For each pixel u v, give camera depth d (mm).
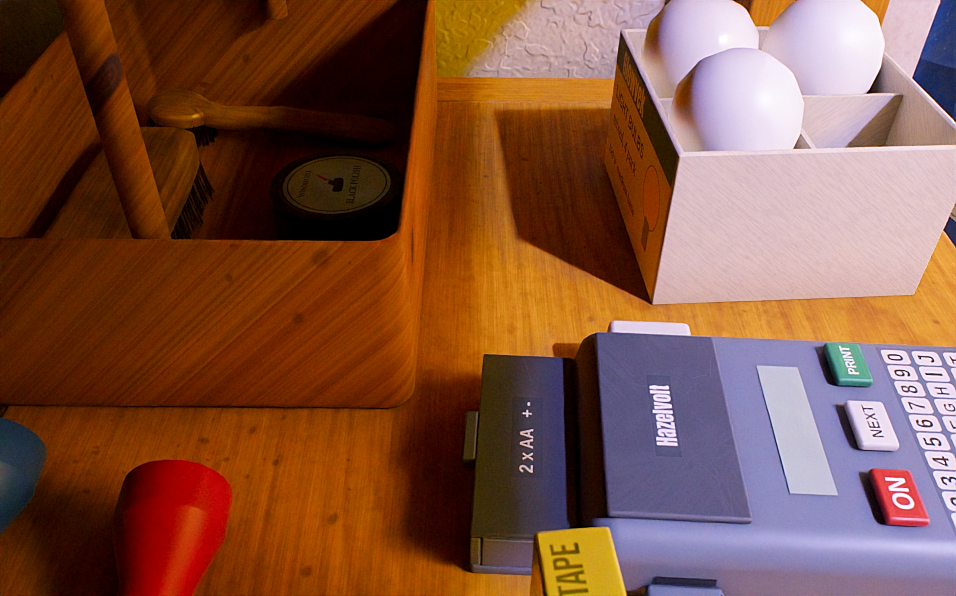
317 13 523
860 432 306
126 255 312
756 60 373
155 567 275
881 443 303
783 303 426
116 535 285
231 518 327
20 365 349
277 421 364
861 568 279
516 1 596
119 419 364
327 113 524
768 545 279
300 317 332
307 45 536
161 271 317
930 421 316
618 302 425
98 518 326
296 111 520
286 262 314
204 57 542
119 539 283
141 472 294
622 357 336
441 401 373
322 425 362
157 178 425
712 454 300
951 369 337
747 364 338
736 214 390
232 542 319
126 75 521
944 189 389
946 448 306
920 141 416
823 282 421
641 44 471
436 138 545
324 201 437
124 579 276
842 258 412
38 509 329
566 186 504
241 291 323
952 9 2295
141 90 544
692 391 323
